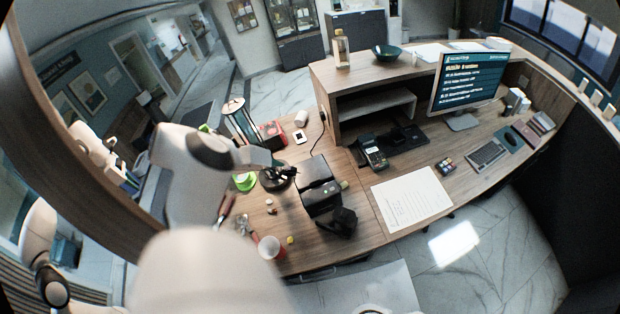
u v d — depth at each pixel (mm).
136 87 2618
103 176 173
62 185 134
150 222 247
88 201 172
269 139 932
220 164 254
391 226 631
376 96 891
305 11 2619
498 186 1003
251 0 2394
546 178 791
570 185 552
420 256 1106
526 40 1583
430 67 709
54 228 166
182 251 76
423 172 738
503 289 725
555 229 674
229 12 2435
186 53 4940
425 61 745
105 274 1251
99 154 371
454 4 2679
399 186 725
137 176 2272
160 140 238
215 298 60
